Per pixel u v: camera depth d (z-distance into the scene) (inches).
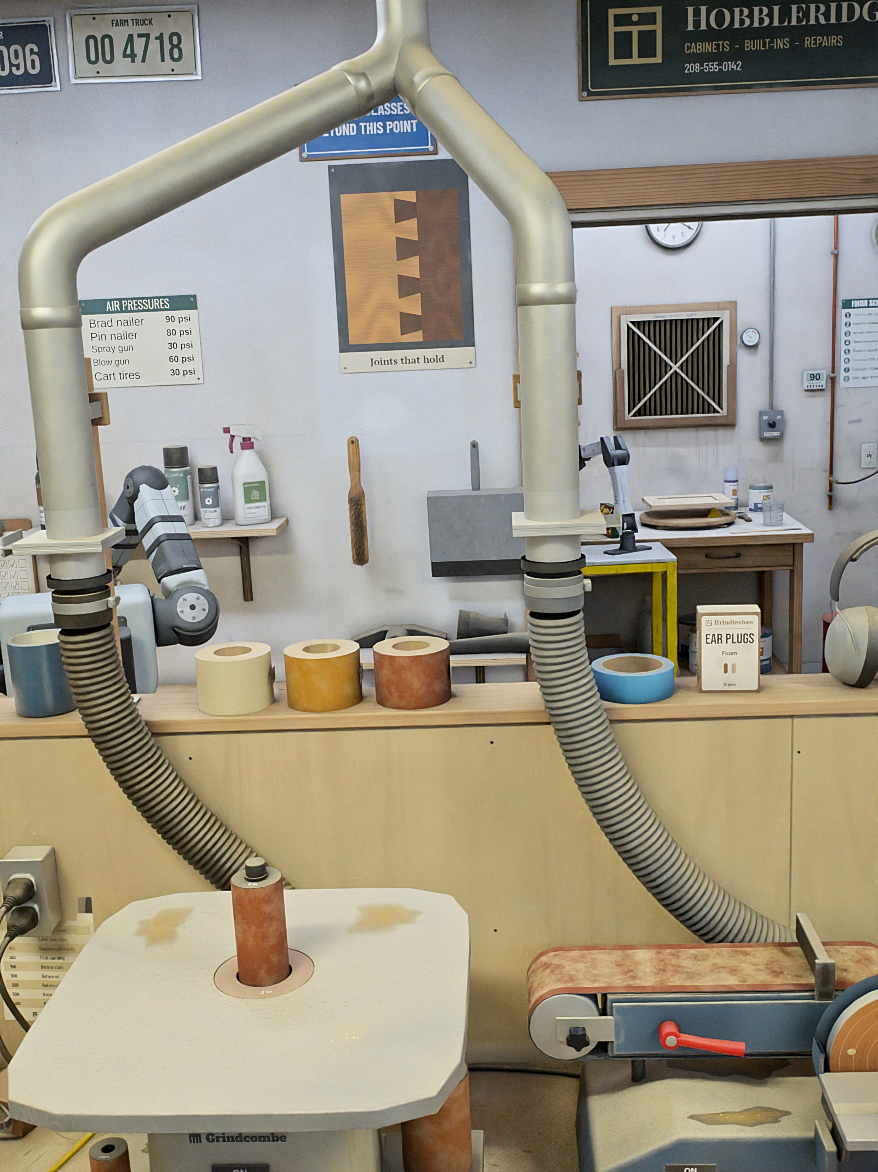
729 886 62.29
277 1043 44.18
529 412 54.62
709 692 61.64
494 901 63.10
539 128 117.73
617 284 225.14
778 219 221.44
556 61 116.41
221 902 55.20
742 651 61.00
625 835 57.96
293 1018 45.72
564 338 53.71
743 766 60.95
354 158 118.97
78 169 120.56
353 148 118.74
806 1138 50.42
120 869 63.72
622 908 62.84
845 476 230.43
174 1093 41.57
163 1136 43.99
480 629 125.16
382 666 61.38
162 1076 42.55
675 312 225.23
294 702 61.97
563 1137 58.77
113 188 55.00
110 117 119.40
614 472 196.04
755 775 61.02
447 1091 41.76
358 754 61.78
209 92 118.48
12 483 127.46
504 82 117.02
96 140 119.91
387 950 50.32
